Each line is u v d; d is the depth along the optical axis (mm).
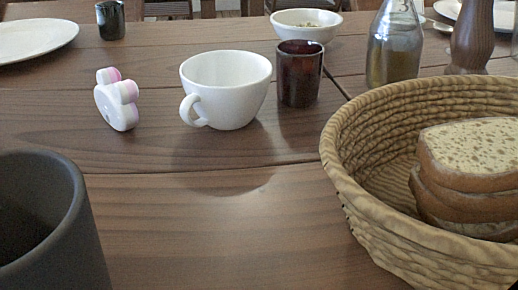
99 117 360
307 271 178
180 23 718
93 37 637
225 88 299
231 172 273
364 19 702
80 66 499
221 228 215
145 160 289
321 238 201
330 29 498
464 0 374
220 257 191
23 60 475
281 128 335
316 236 203
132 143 314
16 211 159
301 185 253
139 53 551
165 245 200
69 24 656
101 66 499
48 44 542
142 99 401
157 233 210
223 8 3832
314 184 253
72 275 112
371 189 234
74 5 900
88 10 897
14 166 155
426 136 208
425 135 209
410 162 259
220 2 3814
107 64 507
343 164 221
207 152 301
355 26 657
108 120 341
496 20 614
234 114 313
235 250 196
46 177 158
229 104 305
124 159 290
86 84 439
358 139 243
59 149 300
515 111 252
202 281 175
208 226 217
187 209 233
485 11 355
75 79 454
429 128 217
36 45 562
